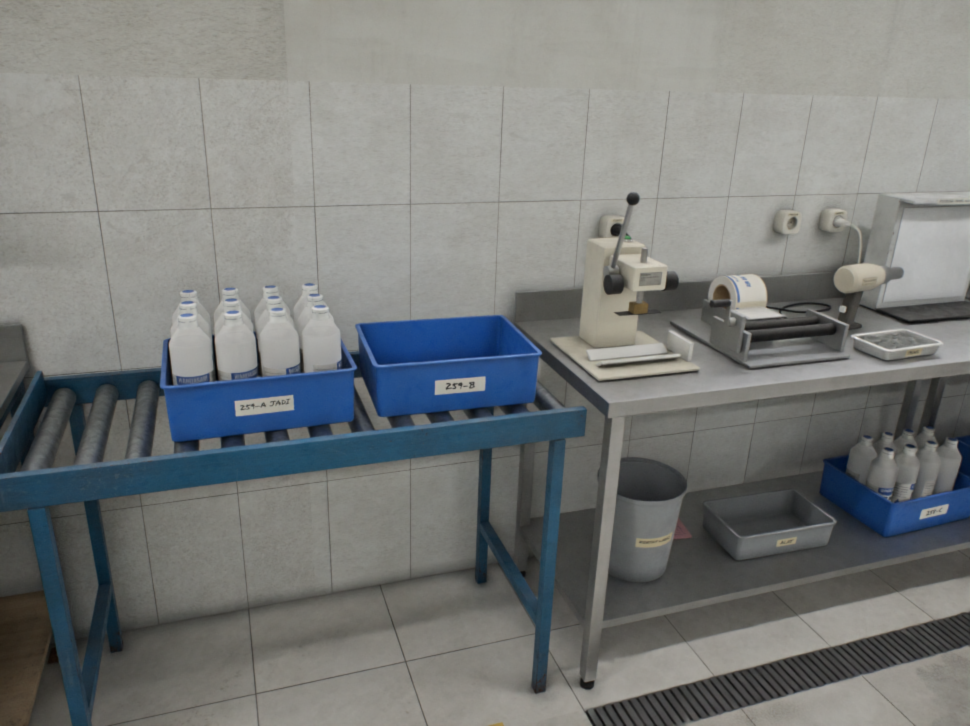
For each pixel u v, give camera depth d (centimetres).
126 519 208.0
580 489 256.0
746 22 216.0
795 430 279.1
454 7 189.1
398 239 205.3
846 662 217.8
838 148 241.4
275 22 177.5
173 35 171.7
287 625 224.1
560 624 228.6
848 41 229.0
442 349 202.2
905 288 244.3
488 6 191.7
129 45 169.7
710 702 202.3
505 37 195.7
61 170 173.9
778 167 236.6
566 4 197.8
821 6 221.9
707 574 221.1
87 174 175.9
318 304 170.8
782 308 239.2
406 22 186.7
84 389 184.7
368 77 188.3
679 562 226.1
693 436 264.0
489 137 203.5
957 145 256.8
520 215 214.3
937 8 235.1
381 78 189.4
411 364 168.9
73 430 186.8
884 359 201.2
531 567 254.1
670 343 198.9
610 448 178.7
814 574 222.9
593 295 196.8
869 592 247.9
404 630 223.9
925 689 209.2
